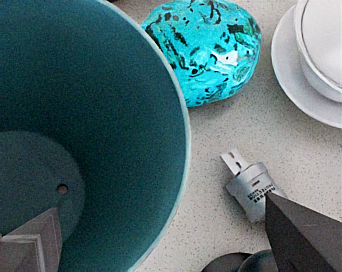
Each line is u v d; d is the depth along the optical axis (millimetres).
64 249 472
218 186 513
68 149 498
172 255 492
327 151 535
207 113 531
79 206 488
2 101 484
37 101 487
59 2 424
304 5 500
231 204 510
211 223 504
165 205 405
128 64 437
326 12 490
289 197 519
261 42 557
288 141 533
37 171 492
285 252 167
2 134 497
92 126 483
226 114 533
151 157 443
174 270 489
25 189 487
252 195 488
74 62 462
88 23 432
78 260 454
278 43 532
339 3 492
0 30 446
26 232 163
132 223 440
